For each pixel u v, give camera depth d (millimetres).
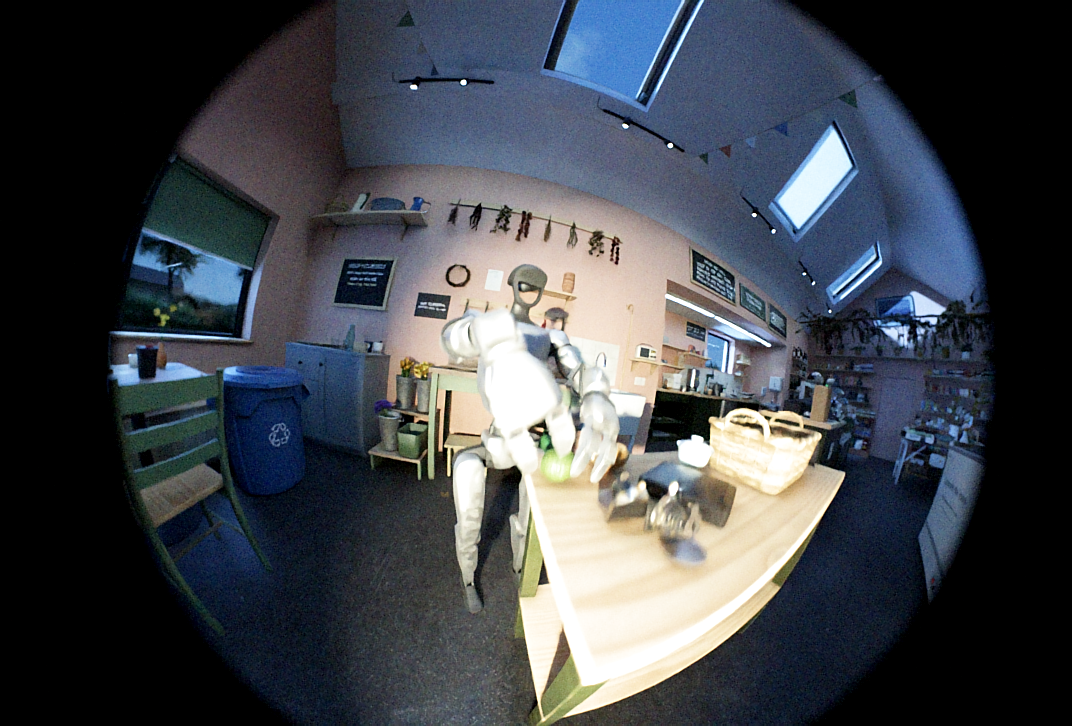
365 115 893
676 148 1408
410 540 788
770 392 3765
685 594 125
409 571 610
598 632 97
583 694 98
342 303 1545
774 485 289
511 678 278
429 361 1840
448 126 1294
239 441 430
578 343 2155
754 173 1408
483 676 268
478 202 1800
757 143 1078
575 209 2064
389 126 1107
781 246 2081
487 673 281
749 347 4342
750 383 4359
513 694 223
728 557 161
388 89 723
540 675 203
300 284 1381
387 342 1725
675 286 2543
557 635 315
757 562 139
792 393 3640
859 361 2385
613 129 1403
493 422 644
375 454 1251
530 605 404
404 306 1743
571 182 1982
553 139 1540
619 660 71
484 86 952
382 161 1432
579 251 2106
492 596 610
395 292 1708
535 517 271
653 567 168
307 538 486
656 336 2387
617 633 95
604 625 104
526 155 1694
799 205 1537
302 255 1285
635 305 2296
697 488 288
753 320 2938
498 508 1258
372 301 1641
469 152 1596
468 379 1458
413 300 1761
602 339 2223
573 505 289
